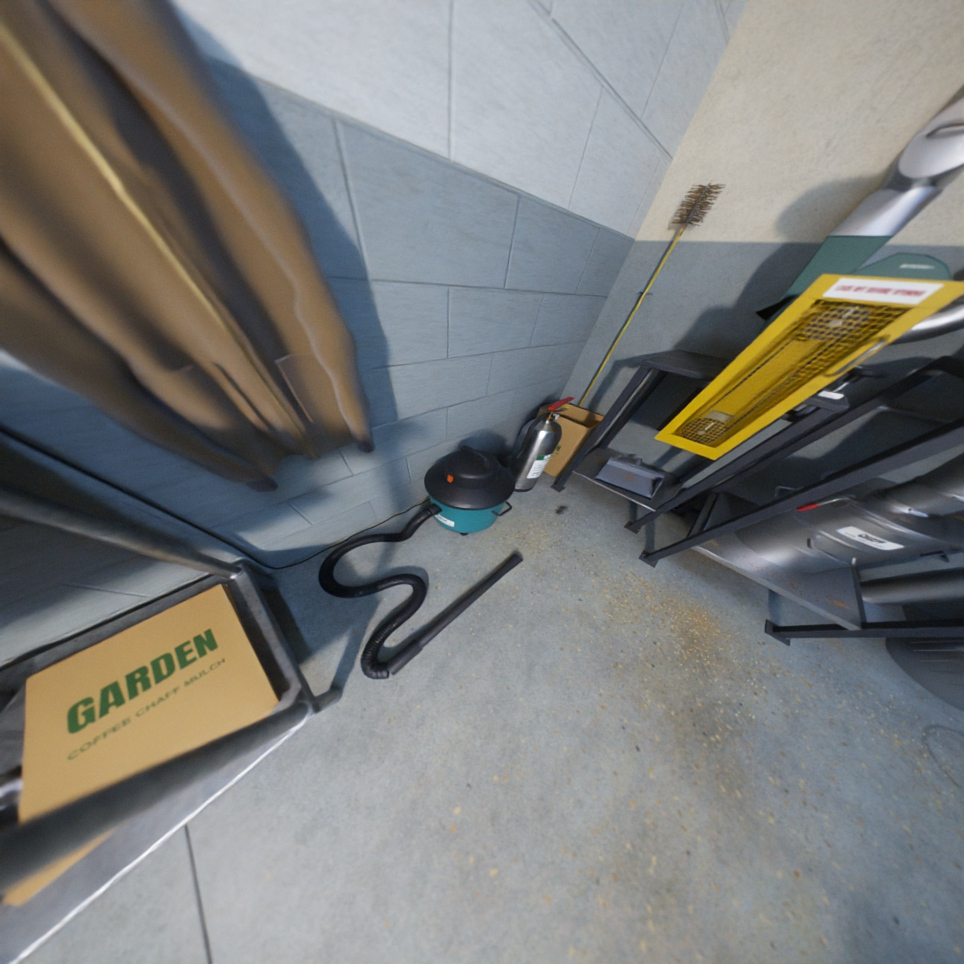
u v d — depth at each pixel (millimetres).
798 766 621
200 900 436
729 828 539
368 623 789
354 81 315
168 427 346
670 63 550
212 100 217
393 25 306
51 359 249
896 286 408
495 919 442
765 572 802
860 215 501
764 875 498
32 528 410
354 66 308
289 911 432
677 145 723
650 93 567
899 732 689
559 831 518
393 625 757
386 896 450
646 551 1097
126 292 262
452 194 461
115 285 253
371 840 492
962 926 474
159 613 587
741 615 911
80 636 555
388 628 749
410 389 715
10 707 464
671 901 469
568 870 485
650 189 776
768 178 670
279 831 491
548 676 721
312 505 786
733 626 877
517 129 456
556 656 762
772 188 674
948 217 560
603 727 647
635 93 546
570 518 1218
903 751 660
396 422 770
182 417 369
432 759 580
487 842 501
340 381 451
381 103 340
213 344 325
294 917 429
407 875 467
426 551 1008
